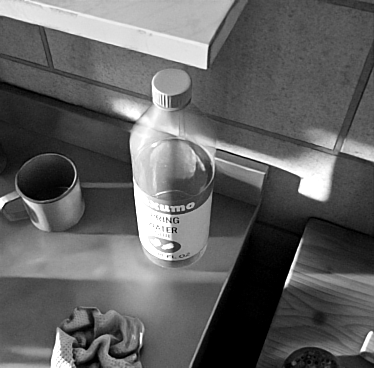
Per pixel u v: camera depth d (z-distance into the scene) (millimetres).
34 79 815
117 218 786
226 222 769
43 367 666
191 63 346
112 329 681
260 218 834
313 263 723
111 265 742
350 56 545
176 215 617
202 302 701
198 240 684
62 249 762
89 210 797
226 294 813
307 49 561
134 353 655
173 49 343
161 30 340
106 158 852
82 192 817
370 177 663
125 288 720
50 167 781
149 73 694
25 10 376
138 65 691
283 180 740
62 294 721
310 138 657
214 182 780
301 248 738
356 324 671
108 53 699
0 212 806
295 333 670
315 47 555
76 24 364
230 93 658
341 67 559
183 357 662
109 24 351
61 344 638
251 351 1273
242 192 769
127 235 768
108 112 797
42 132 884
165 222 632
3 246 771
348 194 704
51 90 817
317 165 688
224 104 677
